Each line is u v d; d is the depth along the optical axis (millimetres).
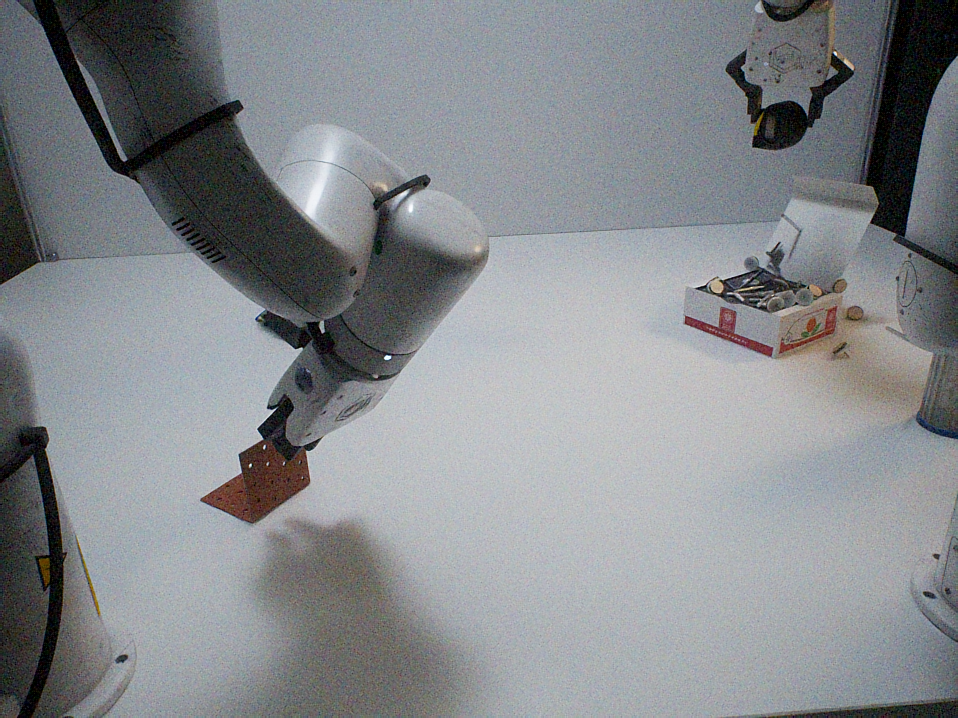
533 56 1524
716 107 1591
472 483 753
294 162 441
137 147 367
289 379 563
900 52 1600
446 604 594
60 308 1317
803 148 1640
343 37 1485
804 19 864
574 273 1394
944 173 437
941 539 645
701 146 1623
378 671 533
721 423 847
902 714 496
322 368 537
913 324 474
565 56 1528
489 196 1636
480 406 908
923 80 1609
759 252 1476
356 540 674
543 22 1499
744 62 959
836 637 547
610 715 492
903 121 1642
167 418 910
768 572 614
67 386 1008
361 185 446
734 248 1509
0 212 1663
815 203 1122
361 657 546
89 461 822
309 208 409
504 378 980
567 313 1197
